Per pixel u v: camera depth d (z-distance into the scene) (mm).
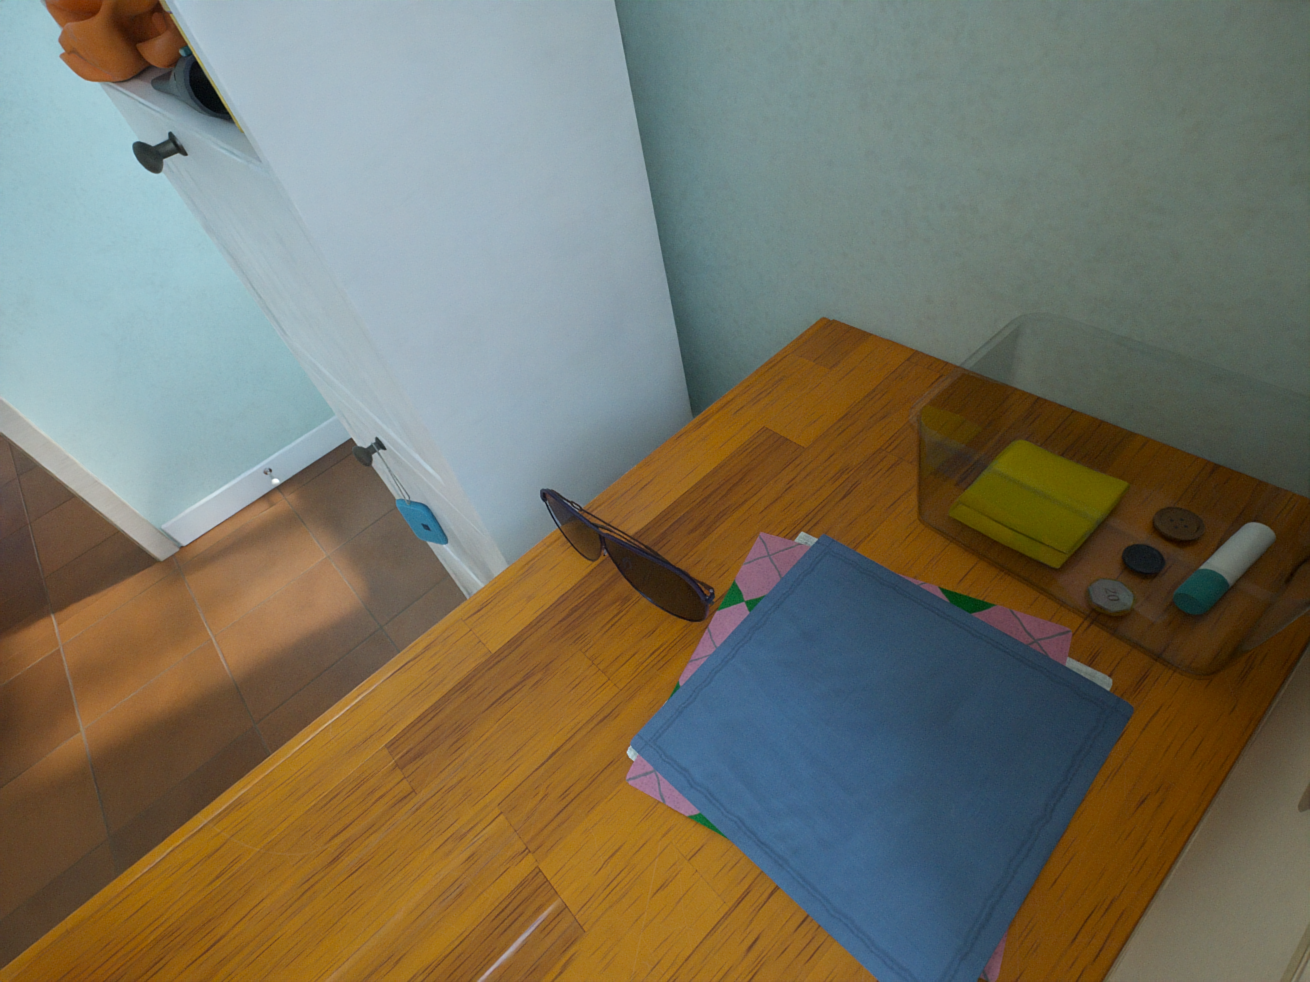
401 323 479
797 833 328
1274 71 296
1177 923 239
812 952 299
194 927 360
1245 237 340
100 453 1741
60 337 1575
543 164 493
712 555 450
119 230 1553
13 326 1512
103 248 1550
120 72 647
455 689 423
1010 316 463
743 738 363
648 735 375
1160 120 337
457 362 525
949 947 288
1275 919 170
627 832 347
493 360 546
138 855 1383
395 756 401
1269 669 337
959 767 333
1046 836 307
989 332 483
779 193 548
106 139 1466
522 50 444
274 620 1726
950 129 416
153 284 1644
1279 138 308
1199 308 375
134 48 644
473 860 355
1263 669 337
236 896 366
